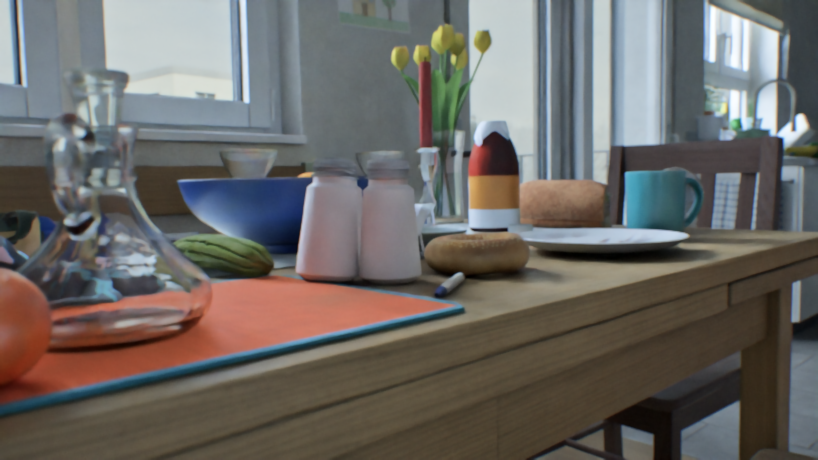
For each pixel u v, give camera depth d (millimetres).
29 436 244
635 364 691
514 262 606
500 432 537
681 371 769
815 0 5091
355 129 2027
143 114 1657
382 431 371
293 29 1886
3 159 1379
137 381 296
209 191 763
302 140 1859
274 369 320
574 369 610
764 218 1407
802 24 4903
